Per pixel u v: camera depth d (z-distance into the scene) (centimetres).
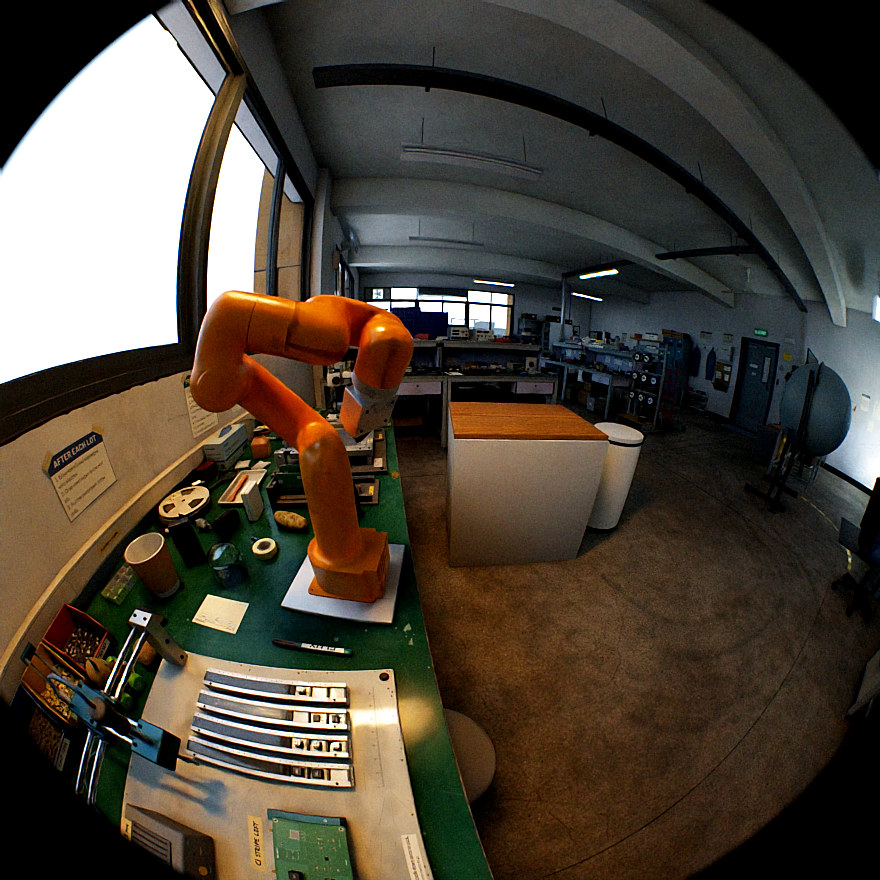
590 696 72.0
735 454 294.0
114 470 42.7
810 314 206.4
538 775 45.2
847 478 151.6
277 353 32.6
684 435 373.1
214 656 28.1
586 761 46.1
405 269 753.7
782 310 274.4
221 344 27.6
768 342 330.6
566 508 137.9
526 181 241.4
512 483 131.9
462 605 124.5
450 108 127.3
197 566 45.5
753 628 68.9
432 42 56.8
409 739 22.8
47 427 20.7
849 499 114.7
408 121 144.2
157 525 54.0
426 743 22.4
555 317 899.5
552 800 34.5
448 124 149.4
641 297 663.6
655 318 664.0
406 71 72.0
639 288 652.7
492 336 320.4
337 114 122.9
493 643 103.2
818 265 83.3
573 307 938.2
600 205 260.9
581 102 95.5
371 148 182.0
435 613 119.8
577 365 517.9
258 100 59.7
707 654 70.1
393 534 64.9
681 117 66.2
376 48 58.6
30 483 14.9
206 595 39.3
